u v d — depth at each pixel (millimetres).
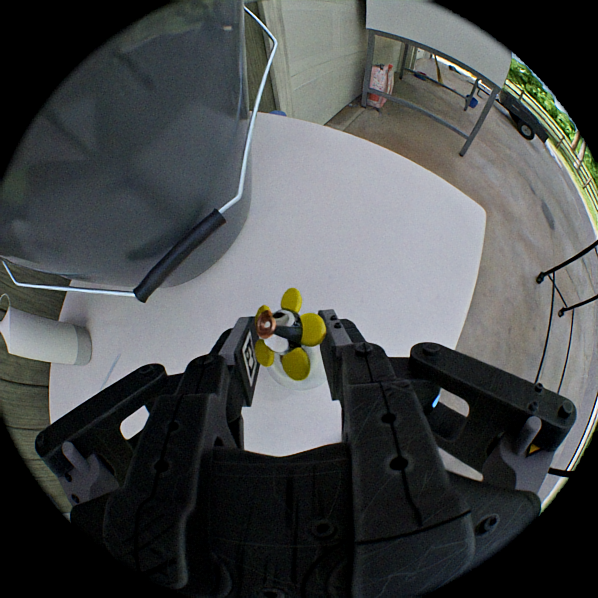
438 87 1530
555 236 986
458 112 1360
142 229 105
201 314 237
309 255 244
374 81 1035
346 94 1171
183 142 83
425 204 253
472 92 1035
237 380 67
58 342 160
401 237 244
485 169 1144
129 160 63
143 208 94
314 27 420
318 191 263
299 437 202
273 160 280
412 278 232
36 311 203
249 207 242
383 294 230
